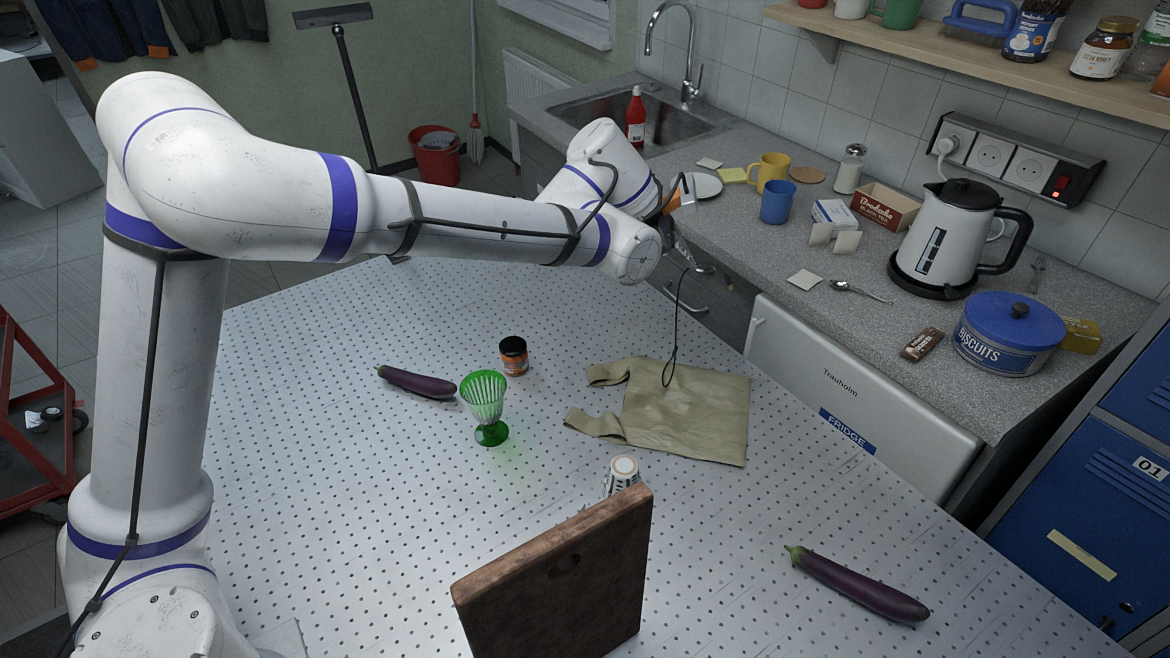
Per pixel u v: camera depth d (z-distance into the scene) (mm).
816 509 1137
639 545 768
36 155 3444
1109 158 1277
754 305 1479
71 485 1889
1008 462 1300
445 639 980
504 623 696
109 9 2659
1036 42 1194
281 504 1176
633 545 758
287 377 1436
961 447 1135
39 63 5571
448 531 1123
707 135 1984
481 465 1231
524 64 3048
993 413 1087
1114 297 1318
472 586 632
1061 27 1268
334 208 579
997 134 1391
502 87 3586
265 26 2922
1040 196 1364
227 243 534
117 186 603
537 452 1252
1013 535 1298
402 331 1549
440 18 3440
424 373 1433
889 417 1253
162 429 721
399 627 996
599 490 1179
